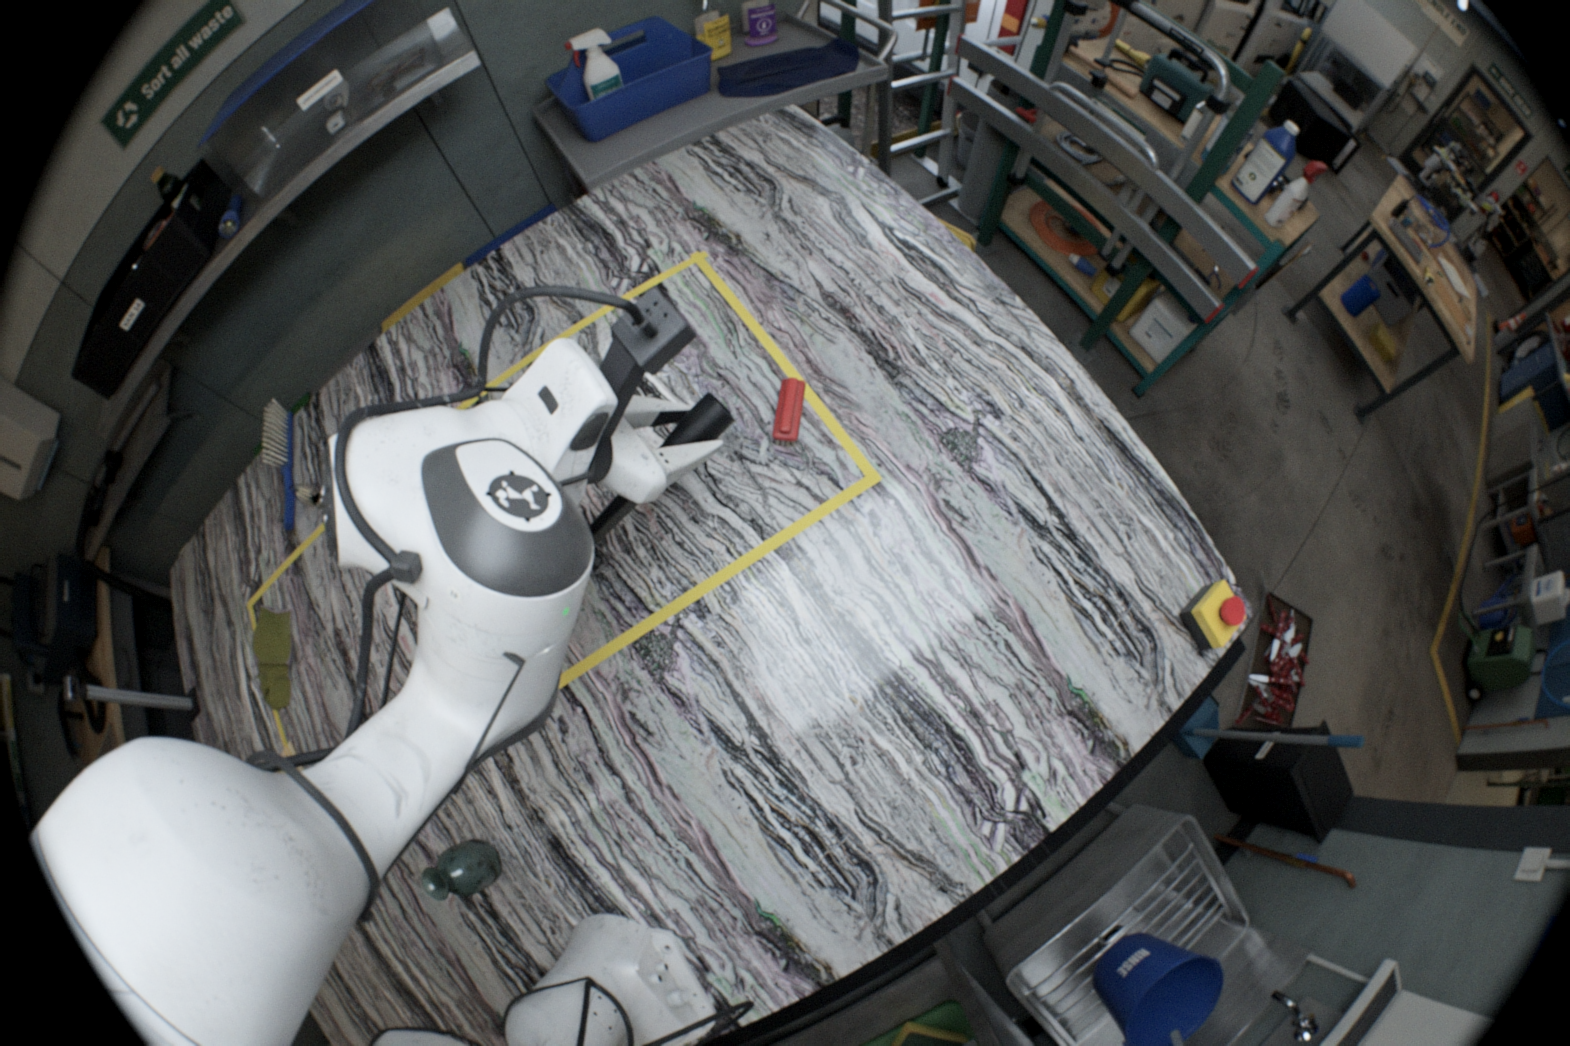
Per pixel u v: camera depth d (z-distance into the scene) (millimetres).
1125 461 704
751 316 766
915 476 696
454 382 744
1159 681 616
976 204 1913
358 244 975
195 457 923
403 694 241
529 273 804
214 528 672
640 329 326
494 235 1286
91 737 481
